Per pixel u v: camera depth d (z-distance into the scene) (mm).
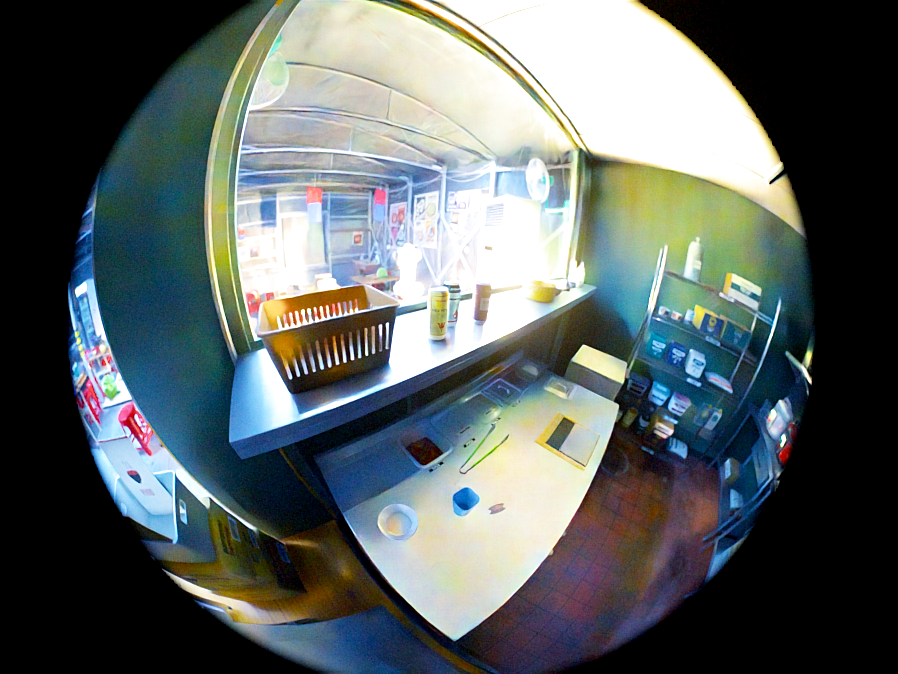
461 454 699
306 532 652
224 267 325
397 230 4330
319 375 344
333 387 360
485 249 2208
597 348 1899
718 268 809
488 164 2349
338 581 448
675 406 1063
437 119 1684
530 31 291
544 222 3367
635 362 1595
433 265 5894
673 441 1102
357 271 5058
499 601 221
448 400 929
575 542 766
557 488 541
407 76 988
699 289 1005
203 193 222
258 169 2582
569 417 855
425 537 412
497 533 422
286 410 287
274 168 2741
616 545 628
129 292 130
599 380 1092
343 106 1331
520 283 1217
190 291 266
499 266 1935
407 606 467
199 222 239
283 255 4081
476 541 402
